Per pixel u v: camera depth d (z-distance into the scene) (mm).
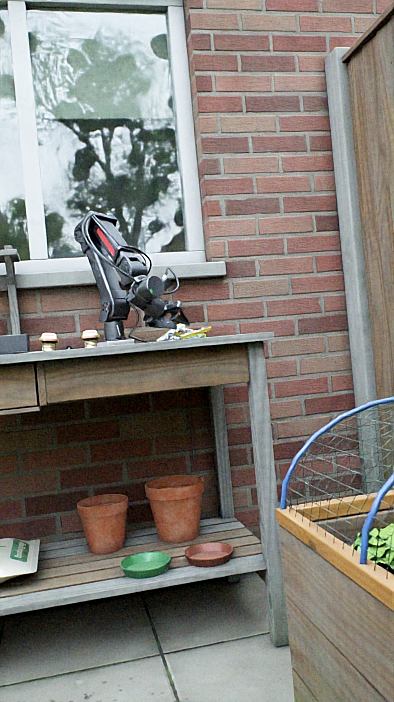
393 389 2049
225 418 2087
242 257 2182
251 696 1410
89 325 2061
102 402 2066
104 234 1819
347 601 953
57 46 2243
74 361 1530
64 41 2248
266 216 2205
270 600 1624
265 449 1621
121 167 3600
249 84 2200
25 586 1617
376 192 2045
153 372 1573
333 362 2251
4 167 3456
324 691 1080
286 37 2235
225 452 2083
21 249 3468
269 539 1619
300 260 2230
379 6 2319
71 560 1791
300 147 2238
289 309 2217
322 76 2263
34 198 2108
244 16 2201
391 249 1997
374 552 1077
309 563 1096
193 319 2139
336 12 2280
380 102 1986
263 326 2195
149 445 2097
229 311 2168
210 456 2143
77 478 2043
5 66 2201
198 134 2187
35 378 1513
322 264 2249
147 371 1569
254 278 2191
